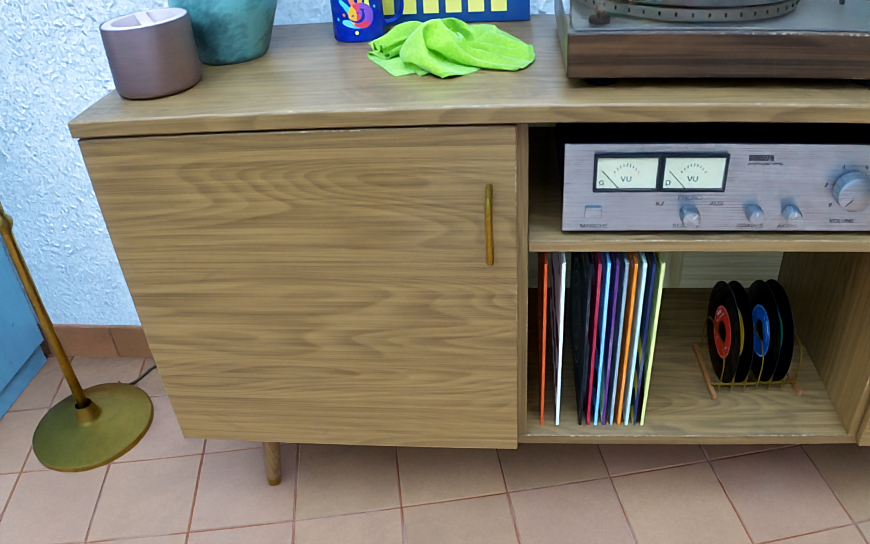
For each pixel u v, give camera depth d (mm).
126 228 960
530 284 1487
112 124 868
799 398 1172
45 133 1397
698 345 1305
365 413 1120
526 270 968
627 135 902
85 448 1427
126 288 1606
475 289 970
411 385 1078
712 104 797
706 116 804
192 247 969
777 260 1407
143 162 900
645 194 911
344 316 1014
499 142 848
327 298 999
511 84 879
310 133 861
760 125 913
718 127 912
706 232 949
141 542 1254
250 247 961
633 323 1065
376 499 1321
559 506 1286
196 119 857
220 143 877
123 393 1570
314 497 1331
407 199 901
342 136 860
